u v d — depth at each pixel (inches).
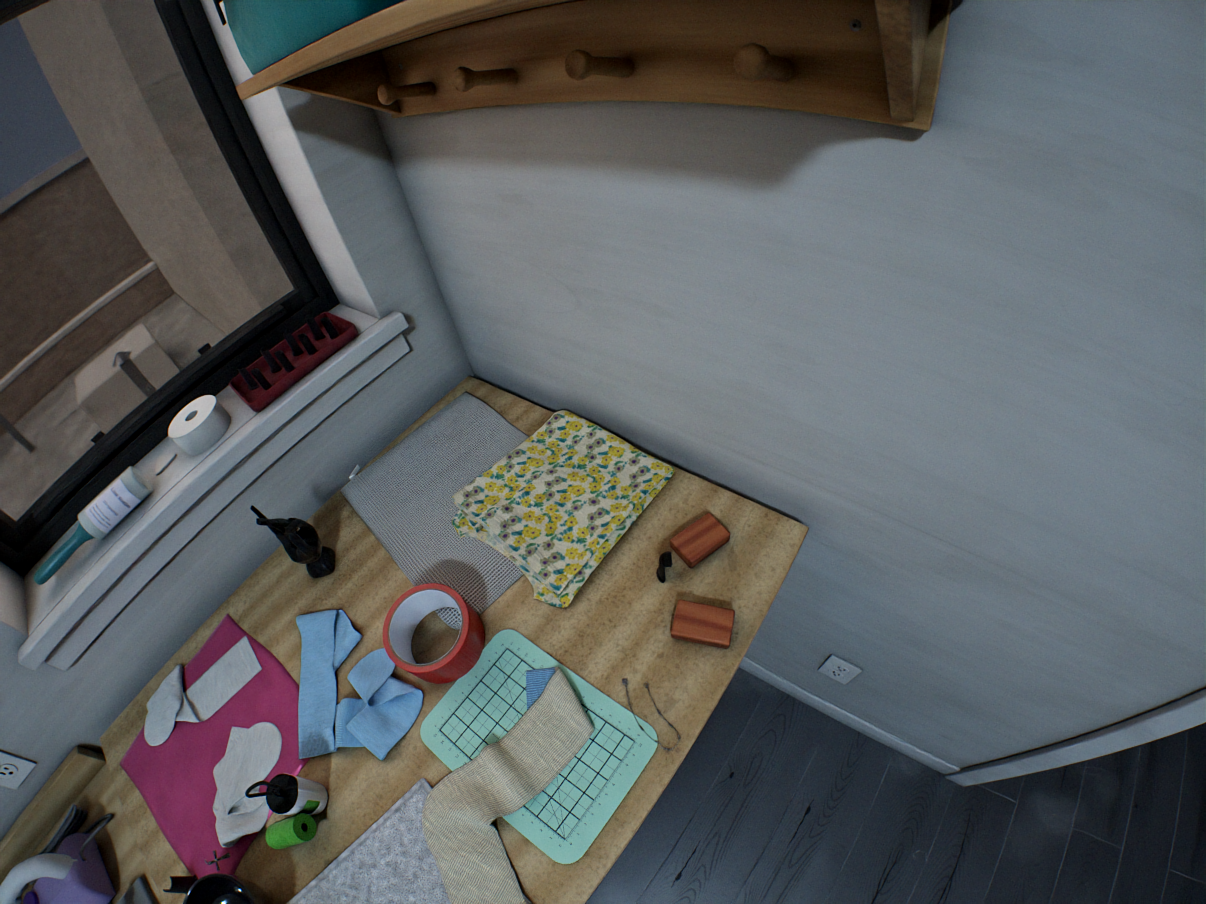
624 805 16.92
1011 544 17.50
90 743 19.57
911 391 16.46
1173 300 8.37
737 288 18.39
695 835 38.04
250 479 25.27
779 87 11.55
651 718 19.18
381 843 16.30
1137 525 12.71
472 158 21.64
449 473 30.13
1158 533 12.17
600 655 21.37
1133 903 22.01
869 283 14.80
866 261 14.34
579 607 23.11
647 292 21.47
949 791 35.75
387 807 17.48
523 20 14.10
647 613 22.45
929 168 11.11
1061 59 7.02
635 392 27.29
